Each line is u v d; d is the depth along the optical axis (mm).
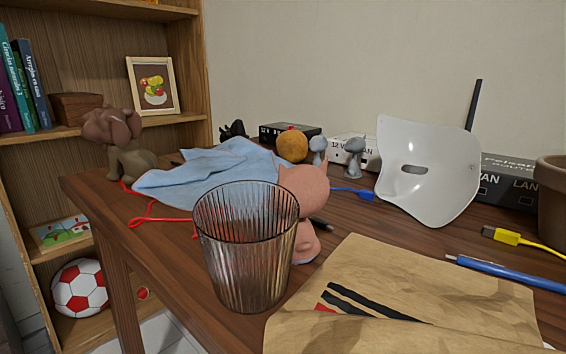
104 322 1099
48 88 996
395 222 411
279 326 222
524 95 499
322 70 762
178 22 1128
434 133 450
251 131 1021
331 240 368
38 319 1154
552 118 482
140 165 527
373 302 257
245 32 921
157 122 1022
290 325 218
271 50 865
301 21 769
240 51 958
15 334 936
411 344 170
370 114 700
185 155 705
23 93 787
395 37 618
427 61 588
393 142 472
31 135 792
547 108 483
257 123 989
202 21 1038
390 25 619
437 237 374
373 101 687
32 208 1049
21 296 1101
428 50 582
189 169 599
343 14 685
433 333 170
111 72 1115
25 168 1007
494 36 507
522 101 502
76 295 1020
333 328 194
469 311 238
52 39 972
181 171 595
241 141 729
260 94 944
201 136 1220
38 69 966
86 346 1062
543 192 342
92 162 1147
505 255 337
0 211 996
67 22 988
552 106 478
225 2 950
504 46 501
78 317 1067
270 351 211
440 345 165
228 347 227
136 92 1078
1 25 727
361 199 484
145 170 533
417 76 608
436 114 601
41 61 966
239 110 1038
